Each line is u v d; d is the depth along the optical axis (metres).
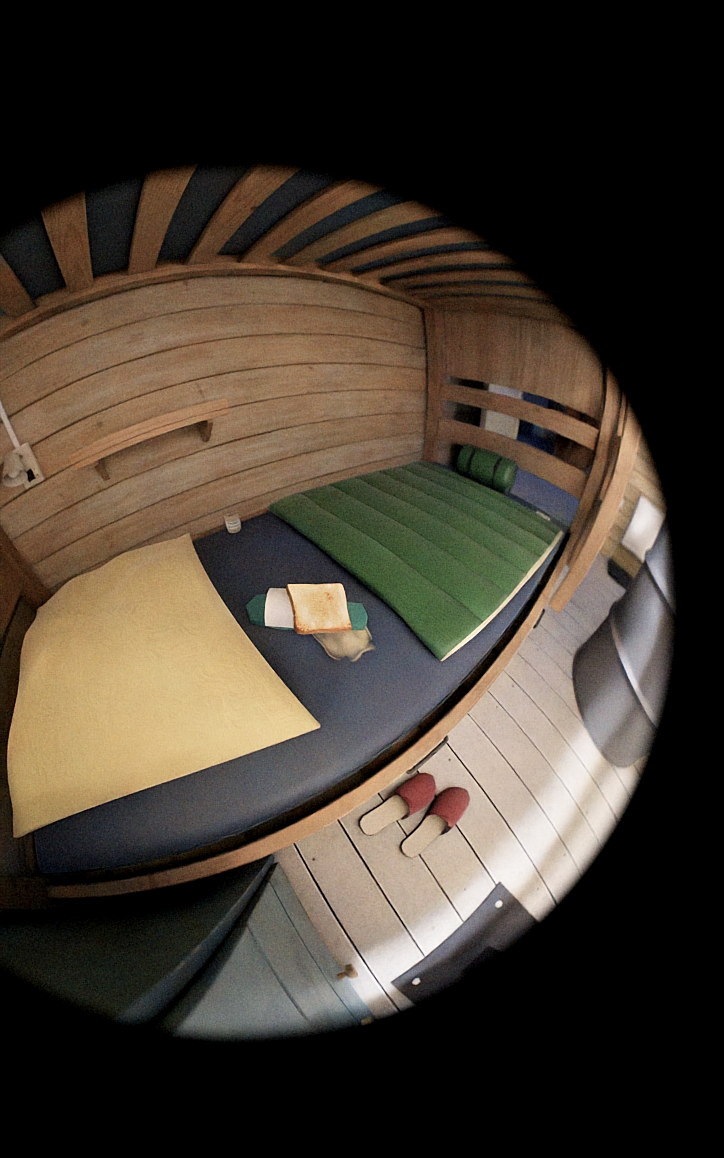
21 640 0.655
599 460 0.267
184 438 0.725
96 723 0.305
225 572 0.699
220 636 0.393
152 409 0.631
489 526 0.572
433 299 0.450
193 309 0.468
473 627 0.374
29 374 0.412
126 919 0.182
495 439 0.698
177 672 0.347
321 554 0.672
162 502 0.830
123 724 0.308
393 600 0.486
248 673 0.354
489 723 0.558
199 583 0.518
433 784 0.484
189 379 0.611
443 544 0.560
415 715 0.344
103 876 0.302
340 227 0.174
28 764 0.282
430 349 0.693
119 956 0.072
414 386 0.843
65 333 0.384
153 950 0.085
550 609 0.711
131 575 0.516
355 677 0.414
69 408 0.529
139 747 0.296
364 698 0.384
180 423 0.574
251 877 0.303
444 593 0.452
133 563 0.580
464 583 0.455
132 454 0.693
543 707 0.492
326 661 0.449
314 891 0.400
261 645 0.504
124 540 0.854
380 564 0.557
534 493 1.411
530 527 0.522
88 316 0.378
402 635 0.446
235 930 0.128
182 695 0.330
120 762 0.286
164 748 0.299
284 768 0.337
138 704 0.326
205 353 0.572
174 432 0.702
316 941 0.227
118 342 0.465
